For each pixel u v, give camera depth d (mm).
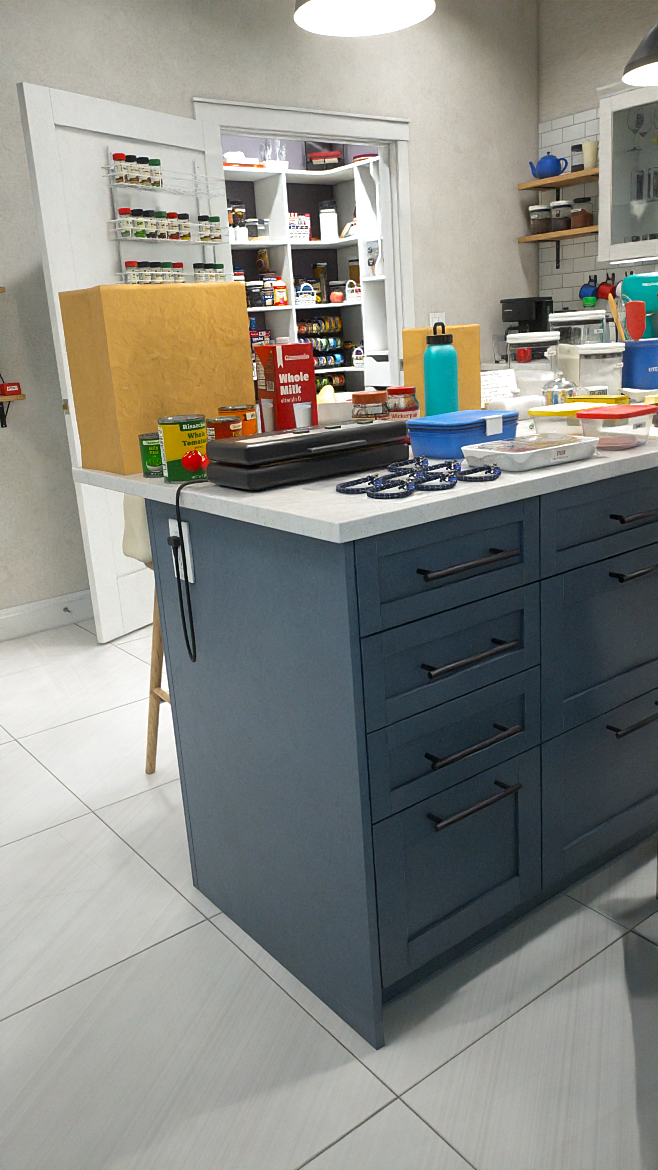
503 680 1545
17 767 2636
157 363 1808
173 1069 1508
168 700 2374
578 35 4828
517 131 5050
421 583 1396
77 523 3900
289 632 1446
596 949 1721
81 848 2189
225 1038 1566
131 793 2437
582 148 4732
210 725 1755
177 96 3833
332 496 1419
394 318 4817
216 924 1871
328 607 1342
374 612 1336
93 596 3588
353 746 1371
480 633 1499
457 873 1574
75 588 3947
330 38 4229
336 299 6454
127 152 3508
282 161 5945
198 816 1899
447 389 1964
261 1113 1411
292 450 1522
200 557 1635
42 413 3724
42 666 3453
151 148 3610
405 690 1416
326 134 4300
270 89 4089
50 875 2086
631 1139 1324
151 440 1714
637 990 1612
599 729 1747
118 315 1732
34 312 3633
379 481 1446
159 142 3632
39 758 2683
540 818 1681
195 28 3828
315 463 1556
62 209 3264
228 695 1666
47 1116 1432
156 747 2522
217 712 1718
